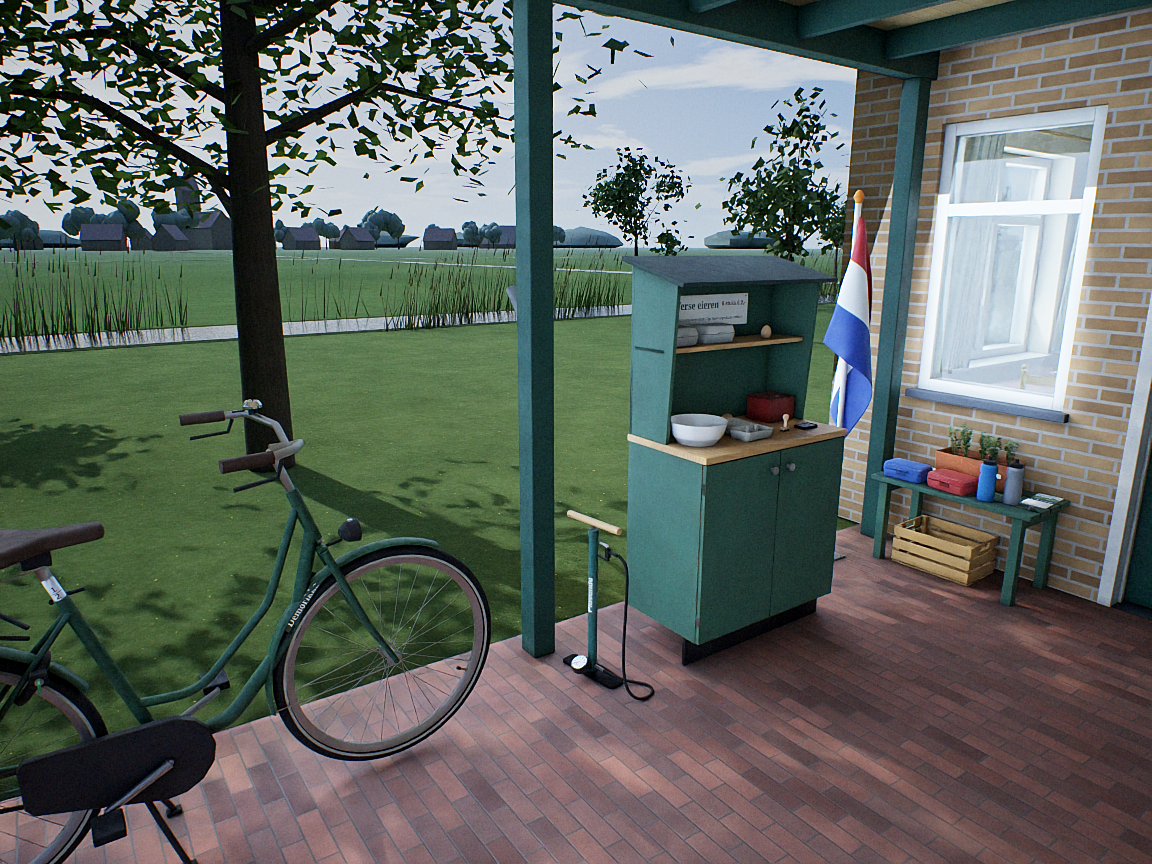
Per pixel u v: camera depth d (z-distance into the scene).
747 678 2.907
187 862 1.989
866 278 3.626
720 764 2.421
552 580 3.014
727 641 3.115
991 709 2.710
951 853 2.060
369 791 2.293
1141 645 3.145
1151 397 3.274
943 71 3.782
